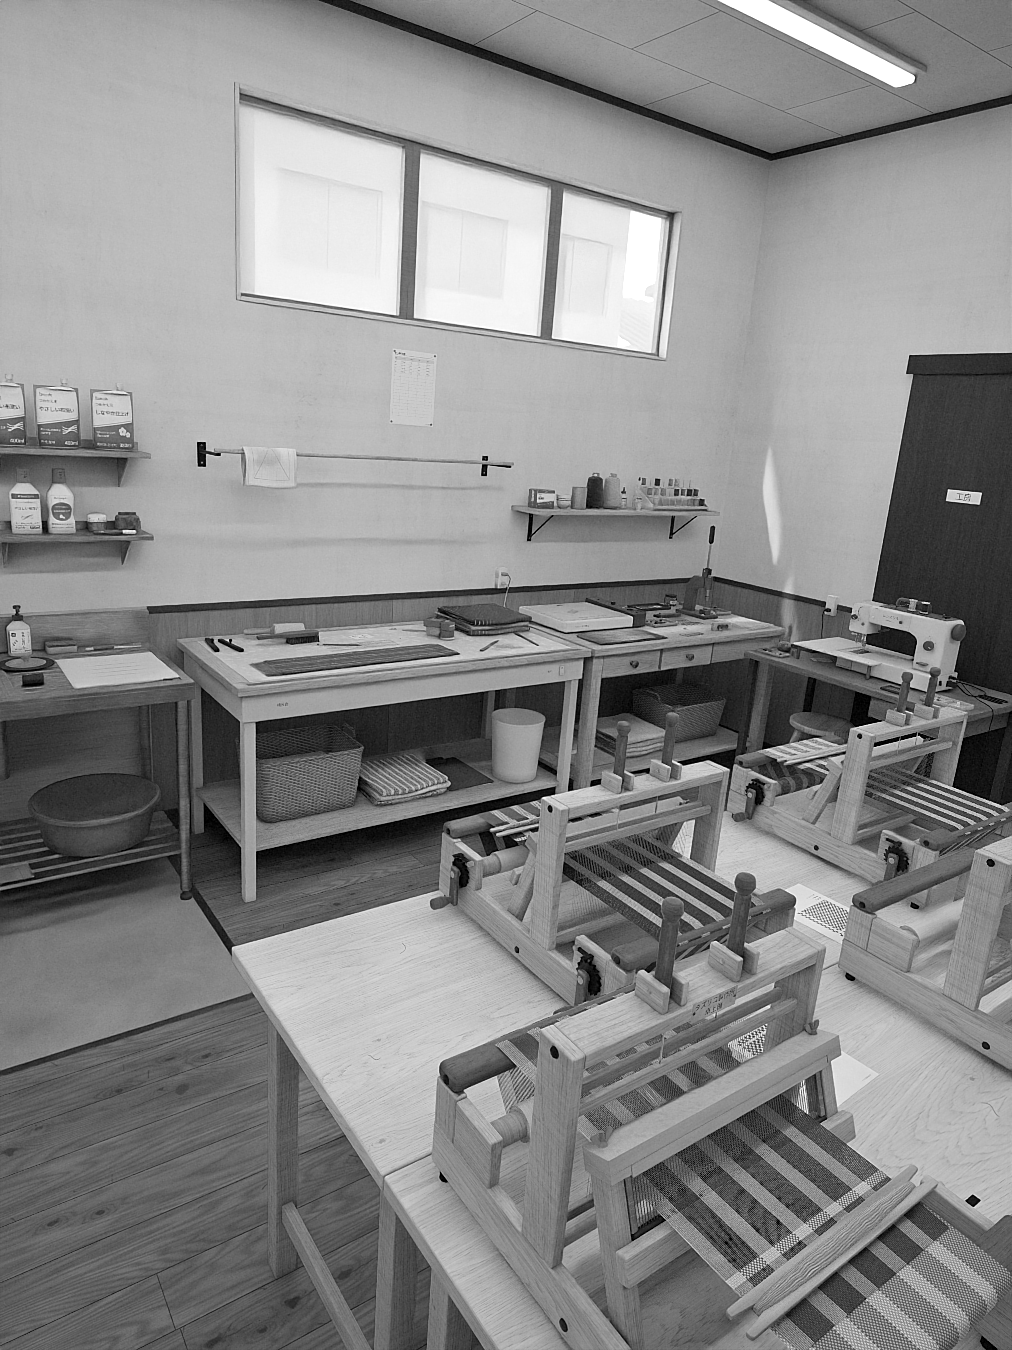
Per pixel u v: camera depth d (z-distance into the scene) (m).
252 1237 1.857
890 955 1.583
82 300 2.957
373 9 3.236
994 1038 1.442
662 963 0.977
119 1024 2.461
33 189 2.802
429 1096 1.300
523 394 4.045
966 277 3.803
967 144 3.747
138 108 2.908
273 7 3.058
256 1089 2.263
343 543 3.724
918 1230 0.929
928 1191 0.966
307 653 3.336
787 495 4.651
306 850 3.517
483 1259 1.051
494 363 3.917
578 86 3.792
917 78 3.490
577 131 3.858
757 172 4.508
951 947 1.798
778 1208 0.943
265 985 1.523
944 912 1.695
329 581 3.732
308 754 3.565
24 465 2.983
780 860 2.122
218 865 3.353
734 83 3.670
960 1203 1.004
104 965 2.712
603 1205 0.910
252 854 3.077
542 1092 0.941
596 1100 0.951
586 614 4.130
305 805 3.332
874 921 1.603
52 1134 2.079
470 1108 1.091
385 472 3.751
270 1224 1.762
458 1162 1.111
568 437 4.253
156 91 2.925
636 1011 0.973
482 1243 1.072
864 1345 0.806
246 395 3.341
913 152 3.937
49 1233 1.833
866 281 4.177
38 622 3.102
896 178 4.011
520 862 1.818
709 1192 0.958
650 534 4.728
